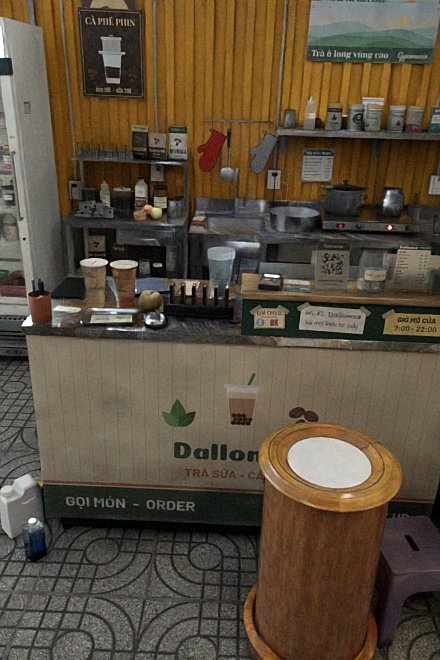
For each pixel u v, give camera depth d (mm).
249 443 2048
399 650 1862
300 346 1873
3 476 2577
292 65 3614
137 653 1818
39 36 3343
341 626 1613
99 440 2064
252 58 3588
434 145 3759
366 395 1953
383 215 3602
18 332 3663
